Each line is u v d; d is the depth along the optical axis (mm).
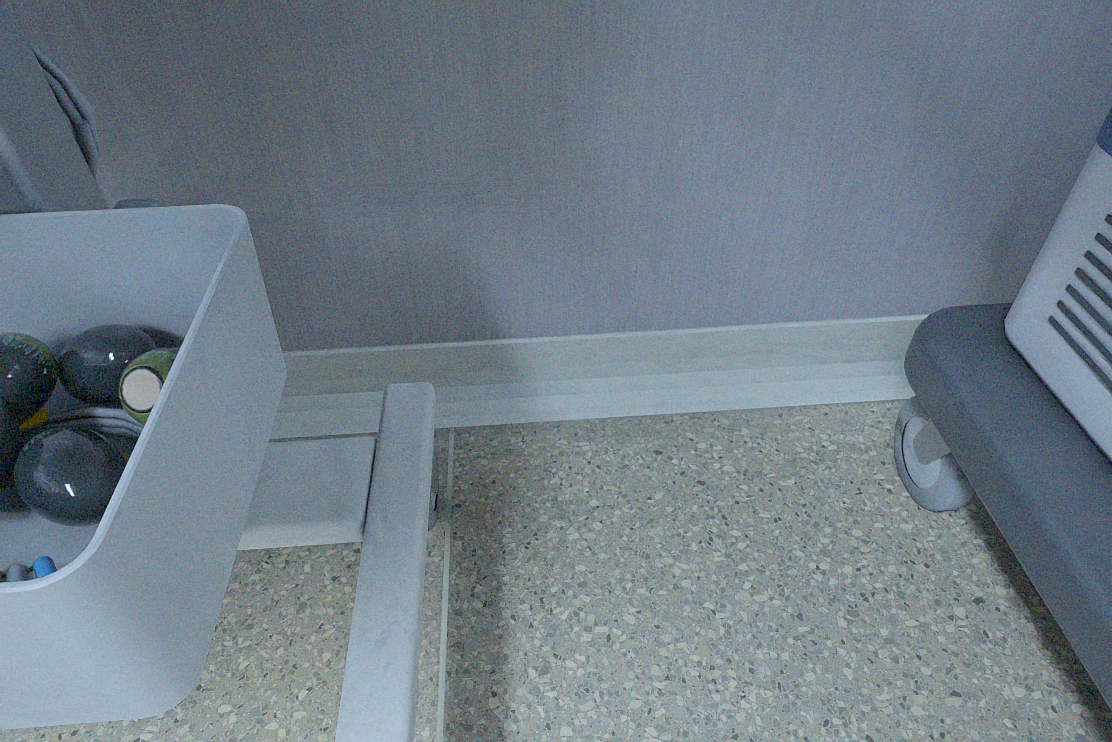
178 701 325
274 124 679
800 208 781
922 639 695
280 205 735
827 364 928
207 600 343
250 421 409
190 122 672
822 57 673
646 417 911
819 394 932
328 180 720
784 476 840
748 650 689
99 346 426
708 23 646
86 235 424
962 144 743
